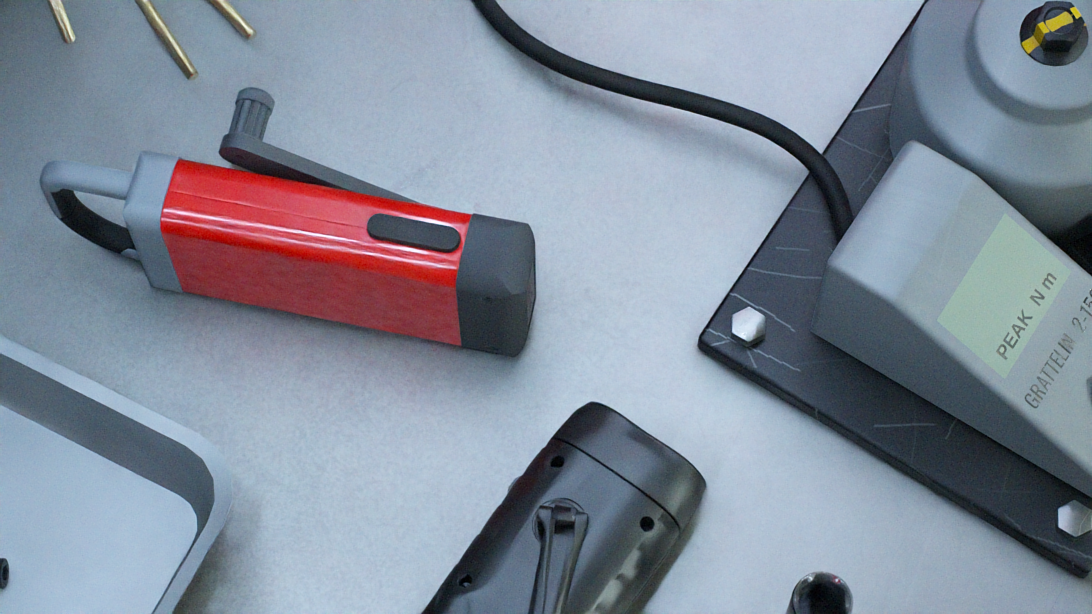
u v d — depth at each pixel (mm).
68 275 844
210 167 790
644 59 874
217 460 773
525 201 853
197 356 832
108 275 844
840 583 737
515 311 790
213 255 797
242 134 787
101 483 803
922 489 813
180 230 785
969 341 771
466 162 859
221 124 865
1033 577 802
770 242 836
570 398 826
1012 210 783
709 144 861
